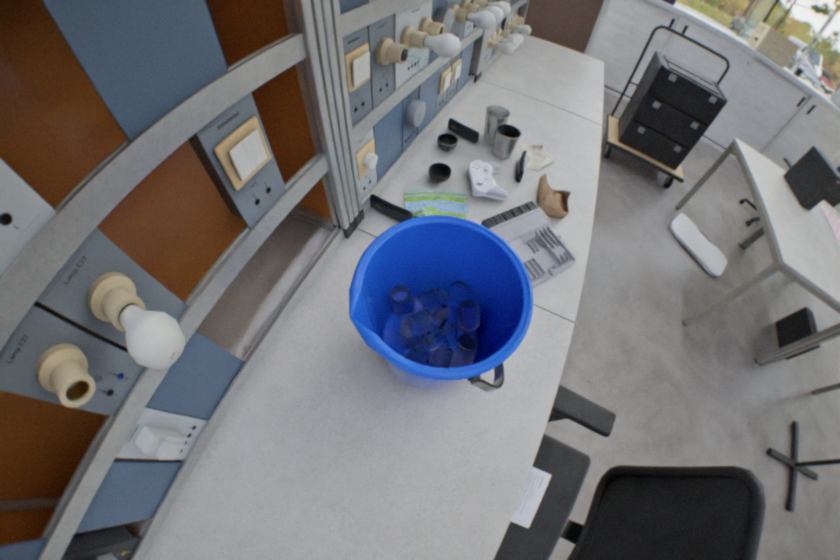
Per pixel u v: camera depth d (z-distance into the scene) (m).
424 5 0.623
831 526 0.821
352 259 0.784
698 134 1.699
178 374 0.419
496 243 0.504
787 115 1.947
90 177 0.211
